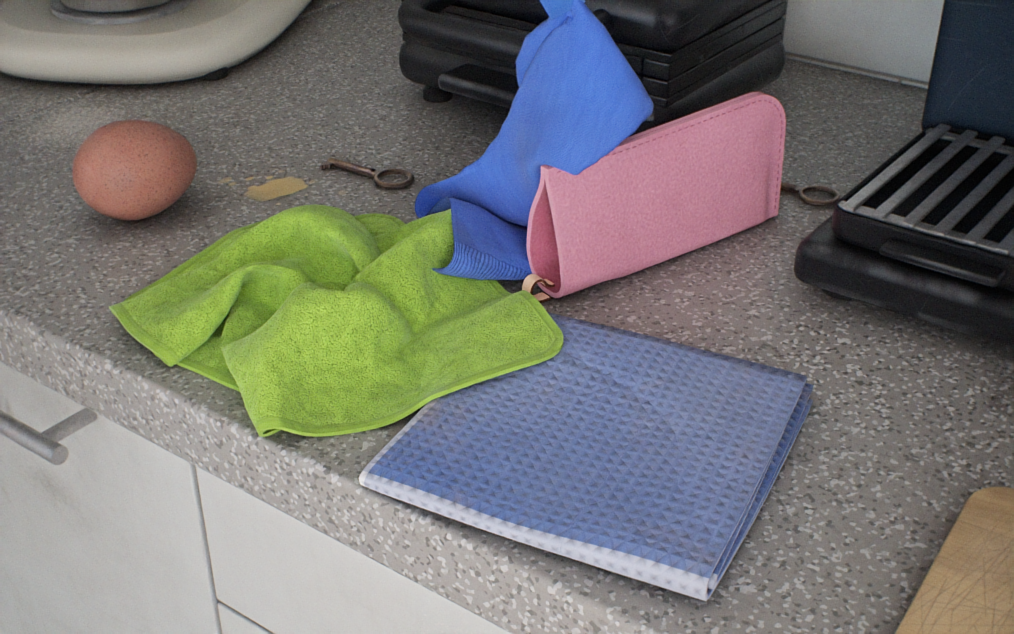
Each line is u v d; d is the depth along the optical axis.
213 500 0.716
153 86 0.973
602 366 0.611
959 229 0.683
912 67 0.964
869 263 0.662
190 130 0.900
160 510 0.759
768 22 0.895
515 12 0.850
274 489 0.600
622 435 0.572
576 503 0.530
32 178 0.833
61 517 0.848
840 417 0.602
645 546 0.501
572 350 0.622
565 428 0.577
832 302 0.692
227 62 0.983
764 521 0.538
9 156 0.864
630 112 0.644
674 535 0.505
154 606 0.821
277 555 0.699
